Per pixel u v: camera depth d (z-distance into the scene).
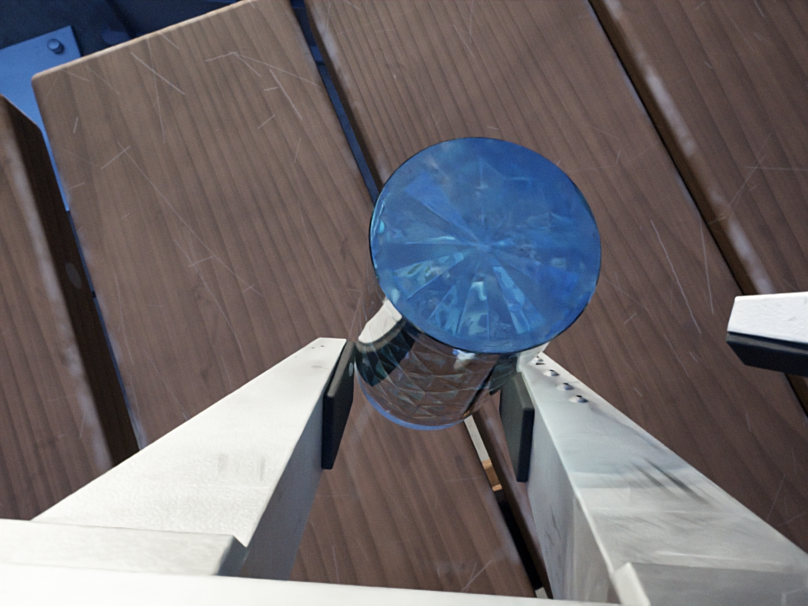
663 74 0.284
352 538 0.246
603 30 0.292
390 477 0.250
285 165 0.278
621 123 0.280
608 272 0.266
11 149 0.282
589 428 0.103
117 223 0.273
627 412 0.254
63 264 0.283
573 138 0.279
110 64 0.289
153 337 0.263
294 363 0.127
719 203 0.273
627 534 0.073
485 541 0.245
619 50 0.299
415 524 0.246
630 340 0.260
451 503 0.248
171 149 0.280
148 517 0.072
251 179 0.276
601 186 0.274
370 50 0.289
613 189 0.274
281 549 0.086
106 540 0.062
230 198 0.275
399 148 0.279
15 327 0.264
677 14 0.290
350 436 0.254
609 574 0.067
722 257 0.268
